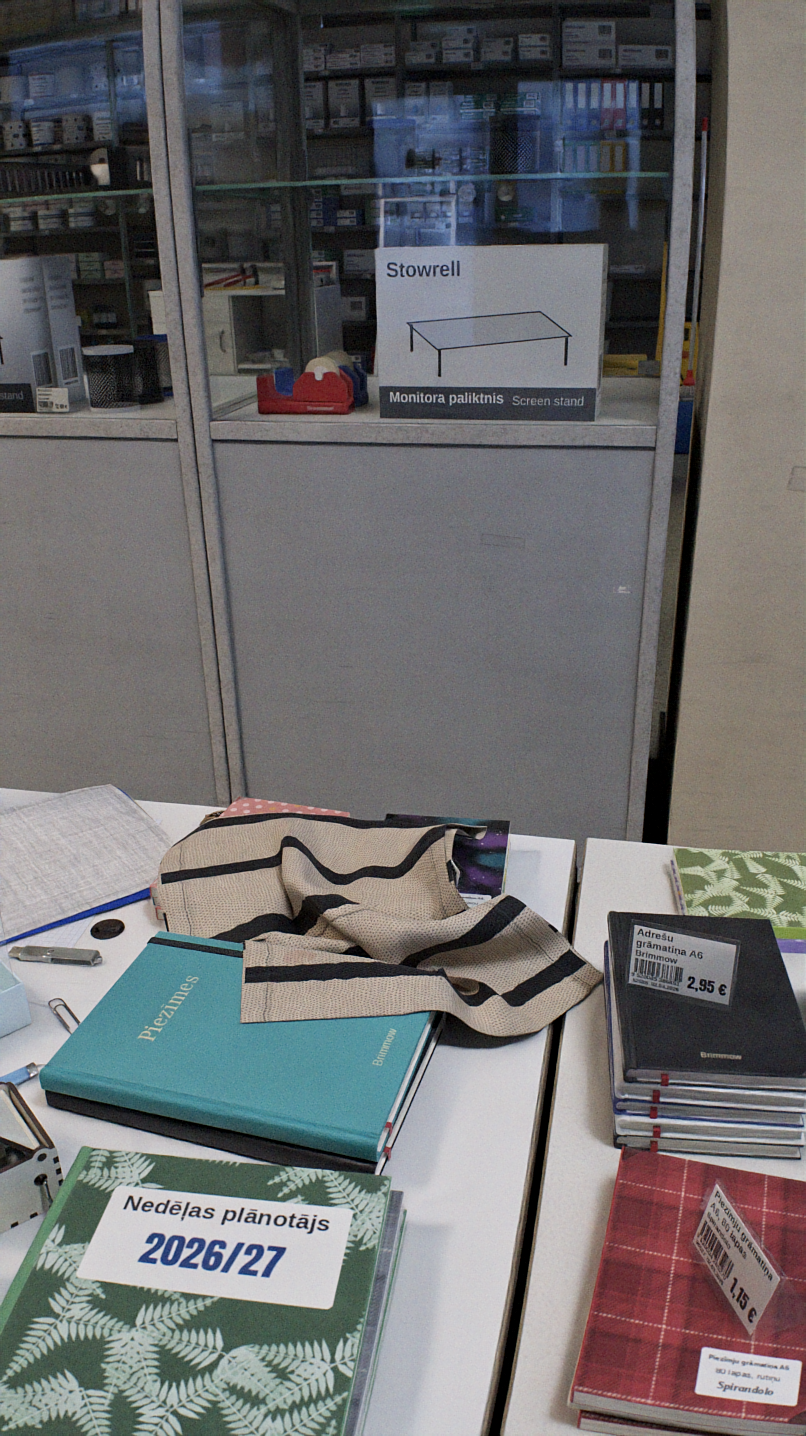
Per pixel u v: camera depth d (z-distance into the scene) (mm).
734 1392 448
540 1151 784
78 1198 555
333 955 734
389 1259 531
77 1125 646
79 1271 513
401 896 798
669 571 3649
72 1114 654
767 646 1628
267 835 883
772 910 800
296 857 820
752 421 1505
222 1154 623
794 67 1311
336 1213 544
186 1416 442
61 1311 491
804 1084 593
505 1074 677
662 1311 491
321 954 735
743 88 1338
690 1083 599
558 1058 697
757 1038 617
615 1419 460
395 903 789
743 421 1508
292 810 929
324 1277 510
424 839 807
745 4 1290
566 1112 649
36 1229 576
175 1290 504
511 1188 596
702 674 1667
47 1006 747
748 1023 628
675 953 643
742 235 1414
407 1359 503
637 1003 647
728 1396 446
